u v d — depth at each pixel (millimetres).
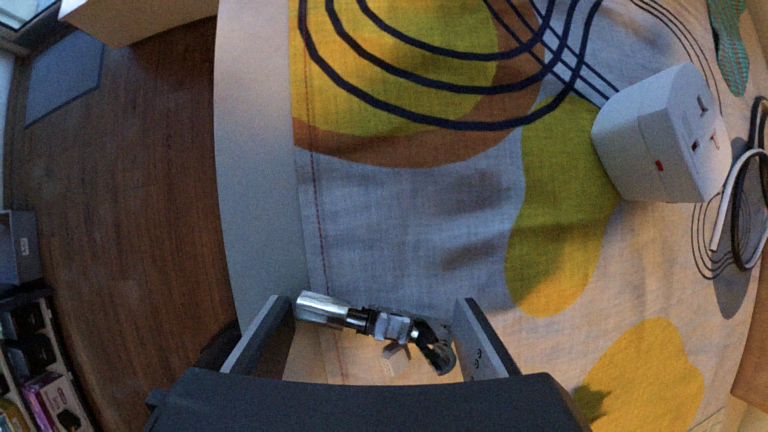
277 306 112
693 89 84
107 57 930
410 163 132
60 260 952
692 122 84
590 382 145
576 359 143
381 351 135
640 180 116
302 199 130
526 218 137
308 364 135
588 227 139
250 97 128
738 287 155
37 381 737
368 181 132
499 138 134
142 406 1007
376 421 51
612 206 140
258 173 130
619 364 146
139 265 987
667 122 85
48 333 861
